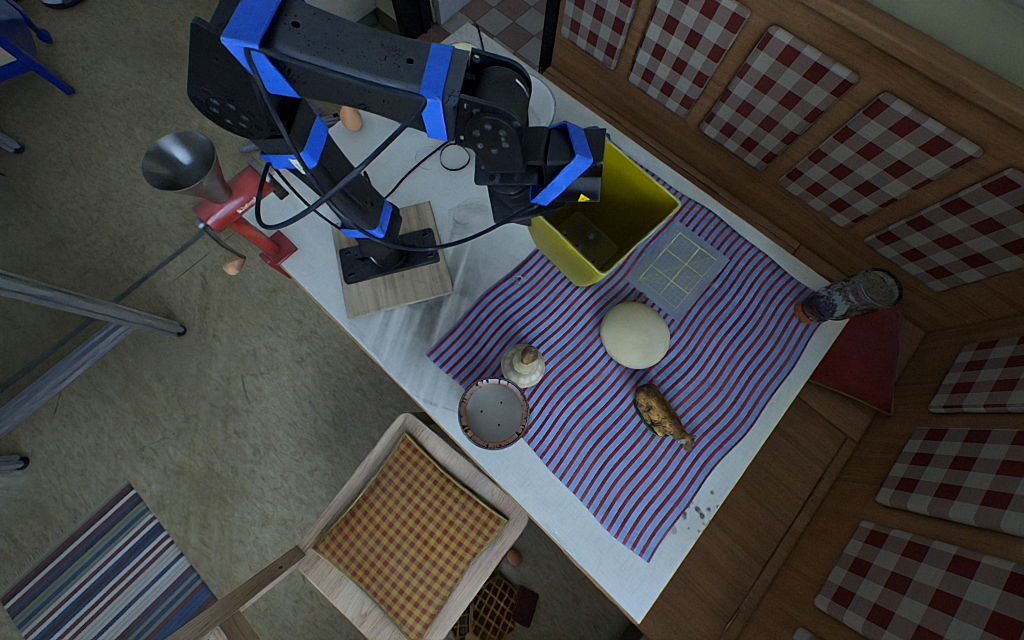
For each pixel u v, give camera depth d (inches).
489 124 11.89
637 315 25.46
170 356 55.95
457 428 24.96
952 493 26.72
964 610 21.84
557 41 46.70
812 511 35.69
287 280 59.46
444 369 25.96
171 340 56.61
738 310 27.41
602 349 26.50
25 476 51.24
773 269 28.30
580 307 27.33
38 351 55.93
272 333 57.08
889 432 35.47
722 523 35.32
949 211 30.94
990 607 21.08
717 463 24.49
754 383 25.94
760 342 26.77
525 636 46.88
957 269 33.57
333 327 57.45
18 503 50.32
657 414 23.56
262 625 46.88
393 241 22.79
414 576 31.55
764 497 35.98
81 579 47.81
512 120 11.93
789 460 36.92
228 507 50.48
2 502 50.33
